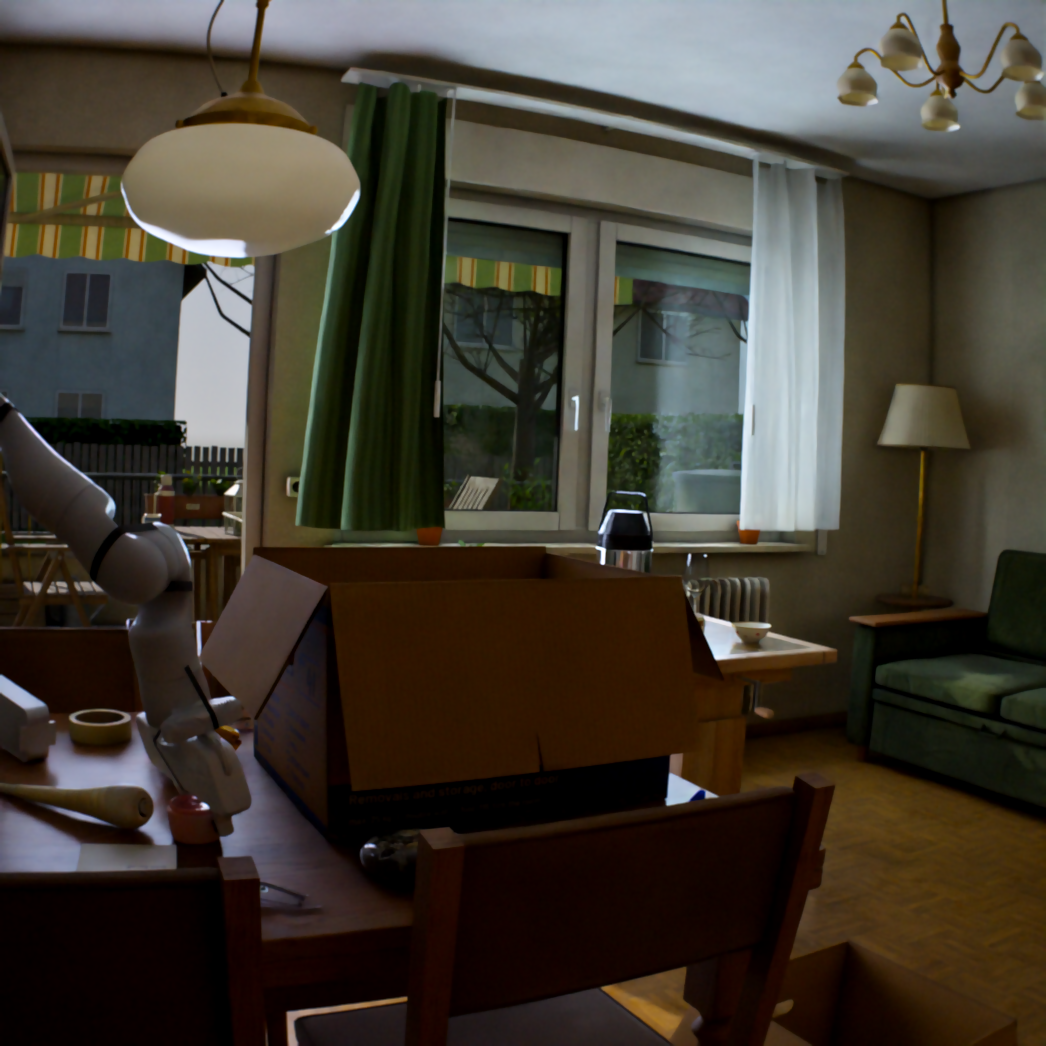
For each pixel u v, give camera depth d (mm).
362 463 3354
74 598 4765
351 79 3338
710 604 4179
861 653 4041
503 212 3860
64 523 989
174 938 704
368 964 906
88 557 989
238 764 1017
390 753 1078
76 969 676
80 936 673
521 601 1196
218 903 718
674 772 2983
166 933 701
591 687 1212
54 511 987
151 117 3169
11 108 2942
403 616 1124
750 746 4320
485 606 1174
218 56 3244
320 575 1443
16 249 4485
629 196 3997
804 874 994
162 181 1079
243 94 1159
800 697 4583
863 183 4557
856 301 4571
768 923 1017
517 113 3767
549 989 900
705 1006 1166
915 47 2111
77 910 670
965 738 3547
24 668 1585
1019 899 2613
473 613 1165
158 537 1017
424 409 3566
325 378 3354
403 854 991
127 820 1068
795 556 4503
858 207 4550
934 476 4817
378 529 3441
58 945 667
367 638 1099
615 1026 1237
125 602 992
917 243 4736
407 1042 853
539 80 3547
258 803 1225
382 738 1079
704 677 2865
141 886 690
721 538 4438
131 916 687
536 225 3924
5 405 1011
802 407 4463
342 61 3355
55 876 670
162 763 1111
